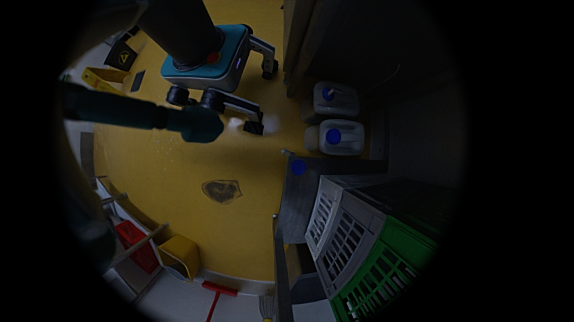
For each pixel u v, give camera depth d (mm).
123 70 733
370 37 182
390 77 289
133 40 902
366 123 639
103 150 790
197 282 441
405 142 334
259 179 658
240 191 657
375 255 76
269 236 627
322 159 429
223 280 540
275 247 354
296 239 408
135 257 318
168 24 131
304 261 365
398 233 60
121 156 742
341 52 300
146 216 682
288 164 435
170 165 693
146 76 772
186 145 694
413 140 279
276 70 640
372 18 122
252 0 768
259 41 408
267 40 713
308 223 412
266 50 434
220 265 619
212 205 661
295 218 418
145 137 724
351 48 262
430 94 157
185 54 238
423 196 82
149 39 836
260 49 445
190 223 659
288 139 663
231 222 647
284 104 677
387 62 230
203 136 71
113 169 748
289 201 425
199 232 651
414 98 260
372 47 212
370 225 126
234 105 387
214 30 249
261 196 650
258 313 243
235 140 678
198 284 423
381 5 75
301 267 328
